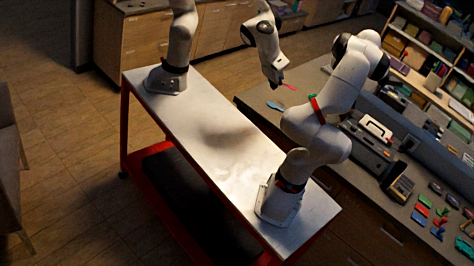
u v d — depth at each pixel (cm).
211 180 122.3
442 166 156.0
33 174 187.4
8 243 148.9
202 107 152.0
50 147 207.7
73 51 261.9
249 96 161.0
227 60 365.0
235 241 164.4
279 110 159.5
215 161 129.2
